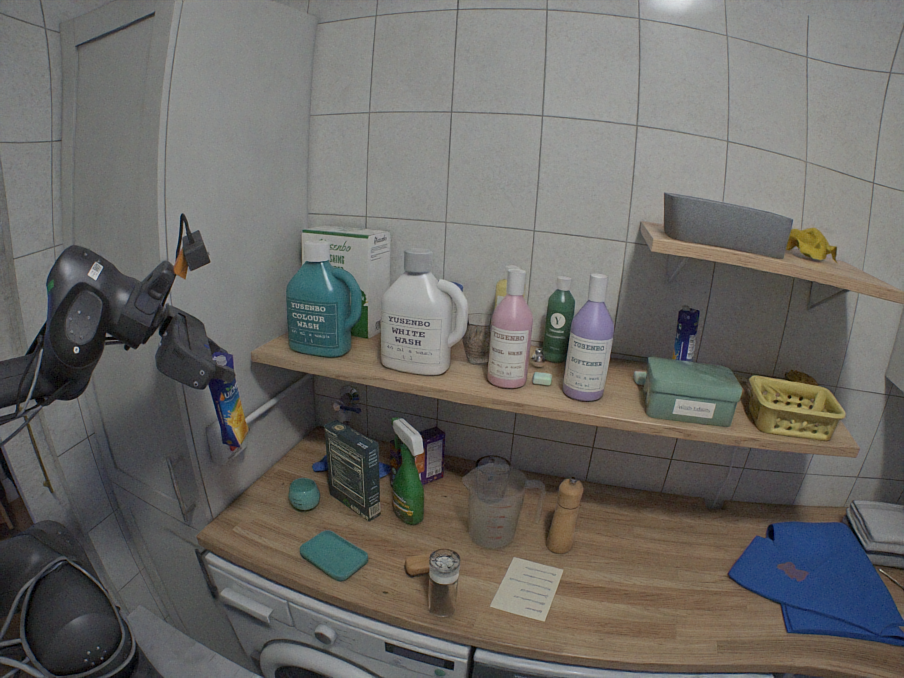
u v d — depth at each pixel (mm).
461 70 1001
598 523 1062
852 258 854
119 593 1081
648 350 1077
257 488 1109
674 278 1006
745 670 632
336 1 1015
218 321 956
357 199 1167
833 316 910
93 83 724
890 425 915
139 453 993
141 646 667
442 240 1139
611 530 1038
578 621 791
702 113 882
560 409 859
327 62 1076
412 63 1025
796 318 945
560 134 989
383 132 1097
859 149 771
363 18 1015
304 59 1046
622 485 1197
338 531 1002
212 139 833
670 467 1144
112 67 698
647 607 810
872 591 682
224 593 916
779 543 900
